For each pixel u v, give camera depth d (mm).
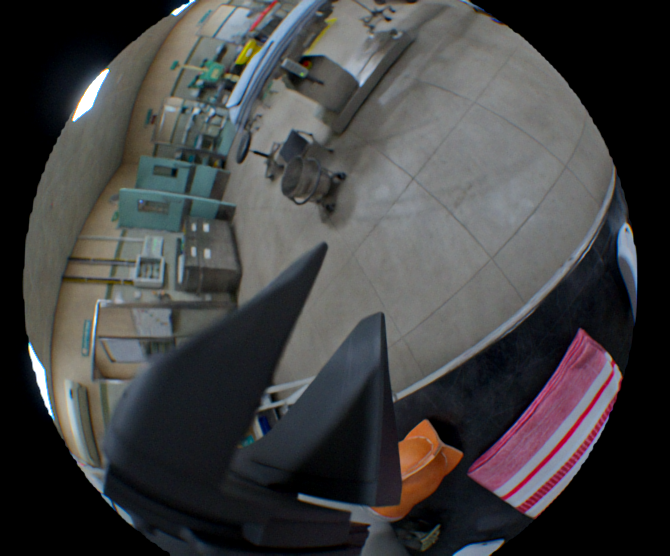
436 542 134
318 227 1729
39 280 707
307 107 2000
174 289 2648
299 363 1862
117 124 2078
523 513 65
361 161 1401
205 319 3134
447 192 960
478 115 770
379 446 59
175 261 2922
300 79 1127
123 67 867
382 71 1168
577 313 98
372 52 1135
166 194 2676
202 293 2900
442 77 876
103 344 2329
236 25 3214
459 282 921
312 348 1729
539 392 116
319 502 200
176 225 3166
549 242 594
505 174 723
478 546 72
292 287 58
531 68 379
